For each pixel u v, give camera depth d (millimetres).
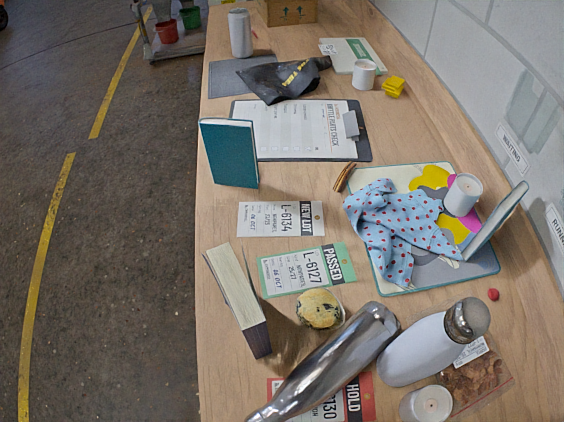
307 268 585
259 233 629
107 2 4293
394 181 685
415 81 849
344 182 672
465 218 626
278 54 1001
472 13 540
